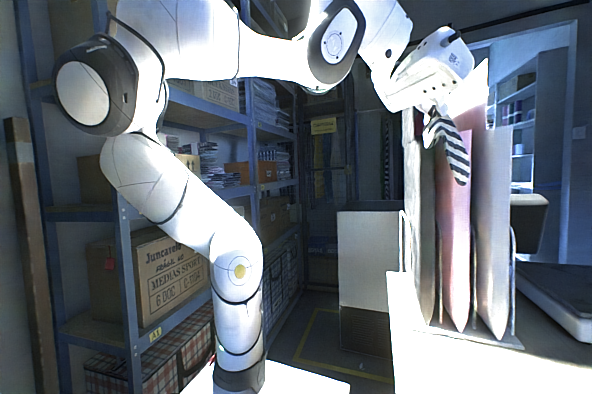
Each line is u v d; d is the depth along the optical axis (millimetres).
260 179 1886
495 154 492
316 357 1842
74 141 1102
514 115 3396
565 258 2561
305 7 3134
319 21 404
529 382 428
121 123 383
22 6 932
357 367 1723
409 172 645
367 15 412
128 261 854
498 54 4294
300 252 2734
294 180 2571
